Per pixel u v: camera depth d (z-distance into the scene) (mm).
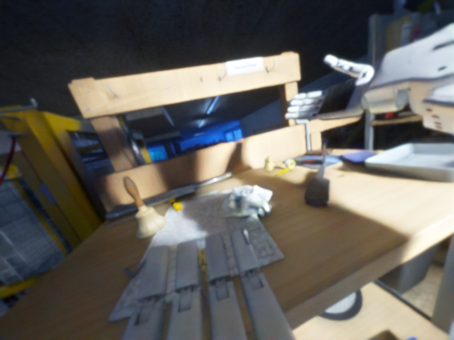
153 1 1261
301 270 186
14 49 1381
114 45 1625
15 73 1671
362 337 503
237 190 391
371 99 247
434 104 181
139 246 322
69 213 535
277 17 1818
